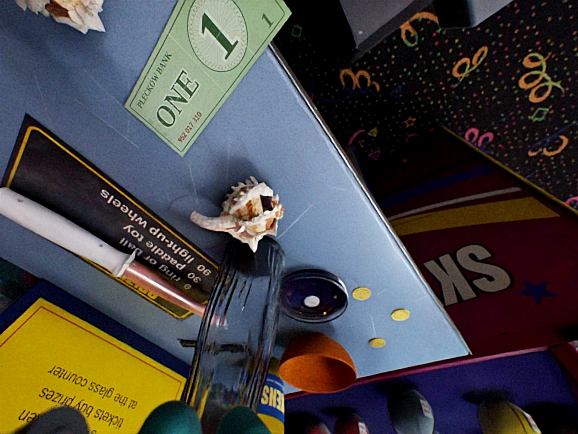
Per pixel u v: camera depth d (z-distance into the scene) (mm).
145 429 76
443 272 609
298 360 420
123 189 283
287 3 874
